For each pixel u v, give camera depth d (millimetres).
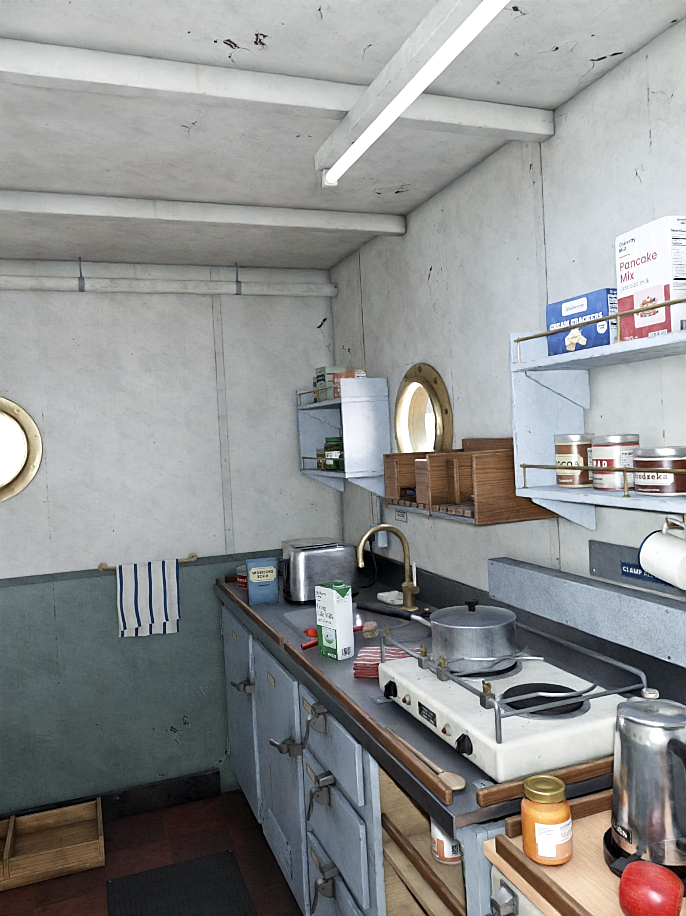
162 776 2974
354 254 2940
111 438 2906
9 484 2762
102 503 2893
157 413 2969
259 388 3121
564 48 1433
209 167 1955
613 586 1579
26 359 2796
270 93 1468
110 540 2903
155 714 2964
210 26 1293
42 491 2815
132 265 2936
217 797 3026
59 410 2837
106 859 2612
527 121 1685
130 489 2931
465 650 1484
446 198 2213
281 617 2397
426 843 1562
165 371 2981
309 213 2357
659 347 1235
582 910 897
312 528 3204
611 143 1540
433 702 1380
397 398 2604
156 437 2968
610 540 1612
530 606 1812
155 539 2966
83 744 2866
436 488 1834
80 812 2818
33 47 1312
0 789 2761
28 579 2793
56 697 2831
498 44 1405
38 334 2811
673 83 1377
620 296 1375
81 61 1340
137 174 1978
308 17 1282
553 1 1272
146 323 2955
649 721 985
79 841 2676
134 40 1325
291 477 3171
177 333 2998
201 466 3032
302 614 2482
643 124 1453
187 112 1624
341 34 1341
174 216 2205
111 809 2879
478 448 2094
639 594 1494
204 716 3035
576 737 1221
